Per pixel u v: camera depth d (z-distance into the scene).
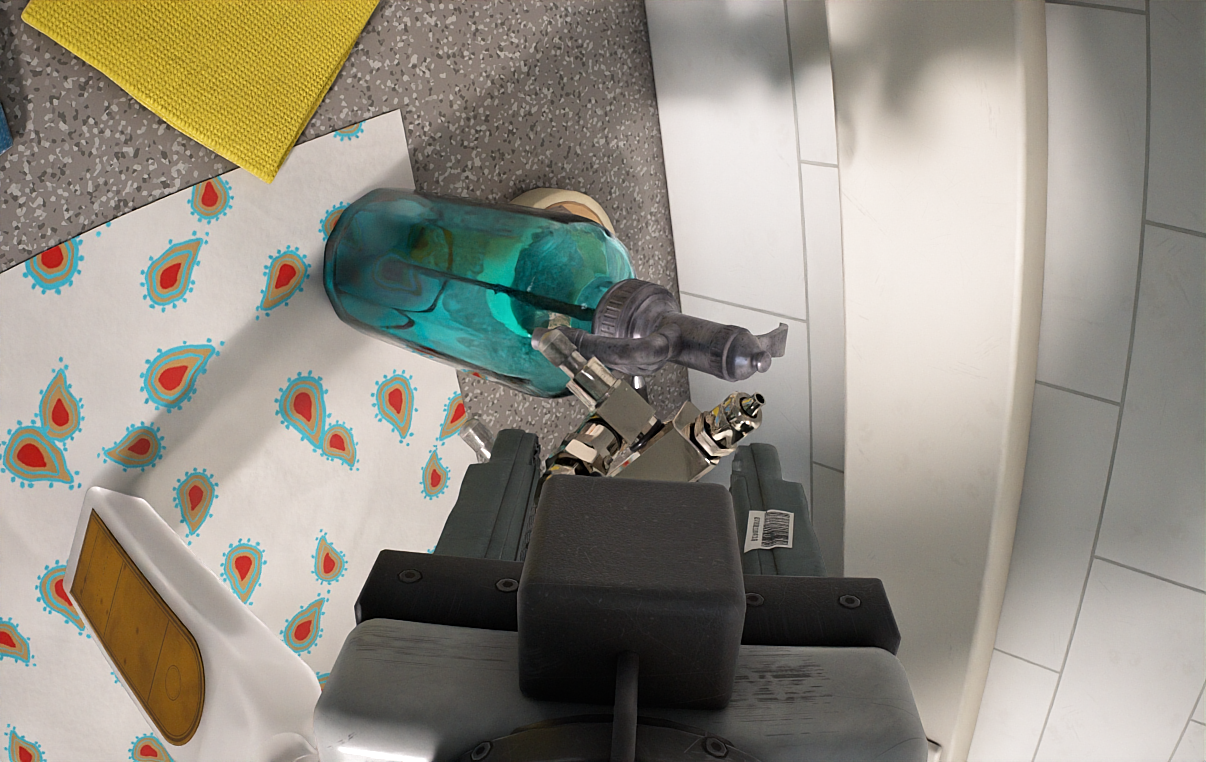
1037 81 0.357
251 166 0.360
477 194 0.467
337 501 0.446
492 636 0.144
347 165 0.405
